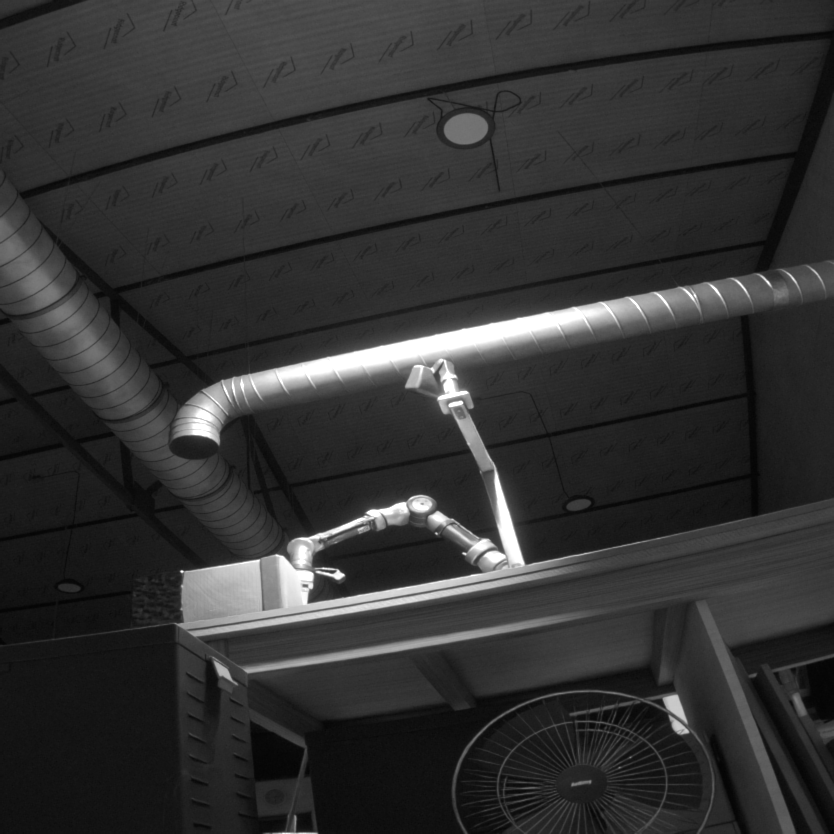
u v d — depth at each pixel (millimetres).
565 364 7903
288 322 6564
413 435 8317
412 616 1377
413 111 4390
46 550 9044
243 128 4292
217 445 3530
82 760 934
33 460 8243
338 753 1534
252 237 5345
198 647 1108
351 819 1425
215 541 9065
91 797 894
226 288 5903
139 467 8373
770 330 7204
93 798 892
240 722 1146
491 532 9203
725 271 6876
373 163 4801
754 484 8921
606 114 4635
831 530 1317
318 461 8450
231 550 5169
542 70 4130
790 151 5216
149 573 9337
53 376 6710
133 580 1520
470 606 1369
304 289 6115
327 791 1477
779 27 3976
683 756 1230
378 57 3922
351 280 6106
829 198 5140
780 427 7741
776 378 7448
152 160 4375
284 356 7136
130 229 4997
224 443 8245
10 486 8439
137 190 4637
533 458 8586
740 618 1679
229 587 1473
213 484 4524
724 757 1371
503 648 1616
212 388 3564
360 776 1489
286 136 4424
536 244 6018
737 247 6419
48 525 8807
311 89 4081
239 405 3544
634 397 8186
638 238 6137
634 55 4099
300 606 1400
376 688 1744
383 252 5804
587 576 1365
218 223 5122
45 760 941
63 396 7111
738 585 1291
